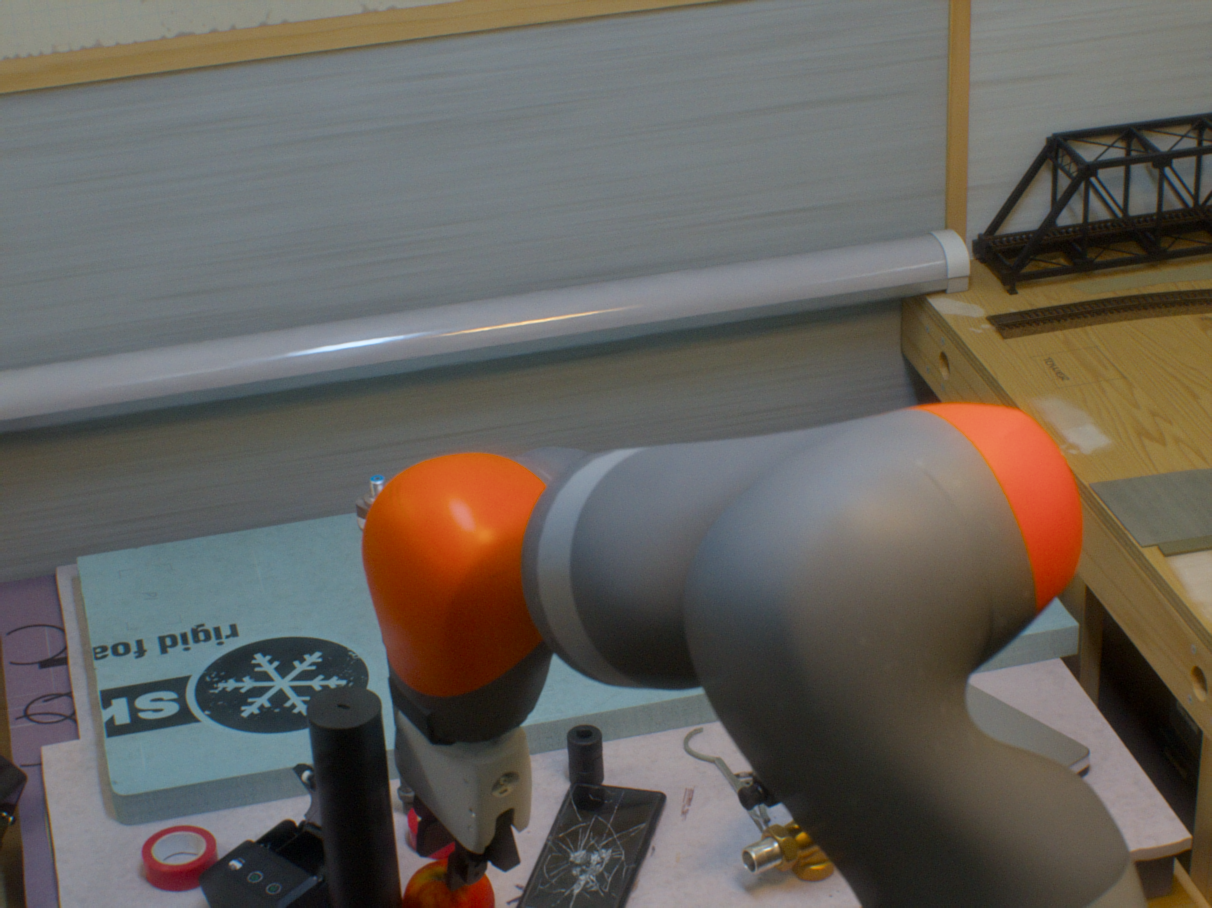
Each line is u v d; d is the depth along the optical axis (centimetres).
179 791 202.0
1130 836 196.2
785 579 120.3
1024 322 234.5
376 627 220.6
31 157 220.6
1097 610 220.4
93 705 217.2
